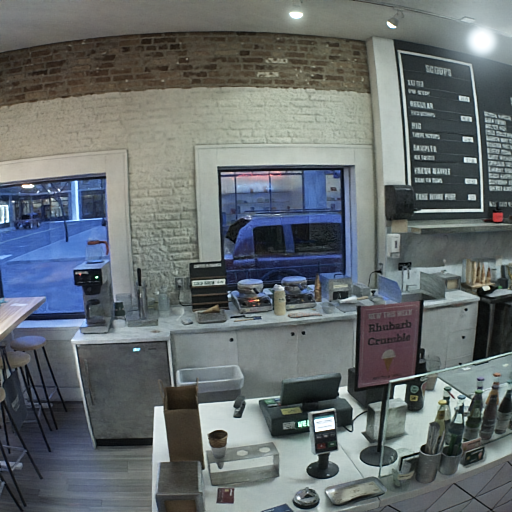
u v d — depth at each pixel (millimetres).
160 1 2864
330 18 3345
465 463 1226
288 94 3819
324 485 1251
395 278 4022
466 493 1244
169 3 2922
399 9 2946
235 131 3777
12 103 3369
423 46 3831
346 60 3874
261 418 1755
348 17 3300
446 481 1179
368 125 3993
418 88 3868
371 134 4004
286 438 1579
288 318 3291
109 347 2884
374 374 1340
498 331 3551
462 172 4056
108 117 3559
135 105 3592
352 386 1896
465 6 2750
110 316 3200
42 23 2868
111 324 3221
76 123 3513
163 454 1467
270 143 3845
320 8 3130
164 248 3789
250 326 3171
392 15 3170
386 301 3641
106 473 2625
